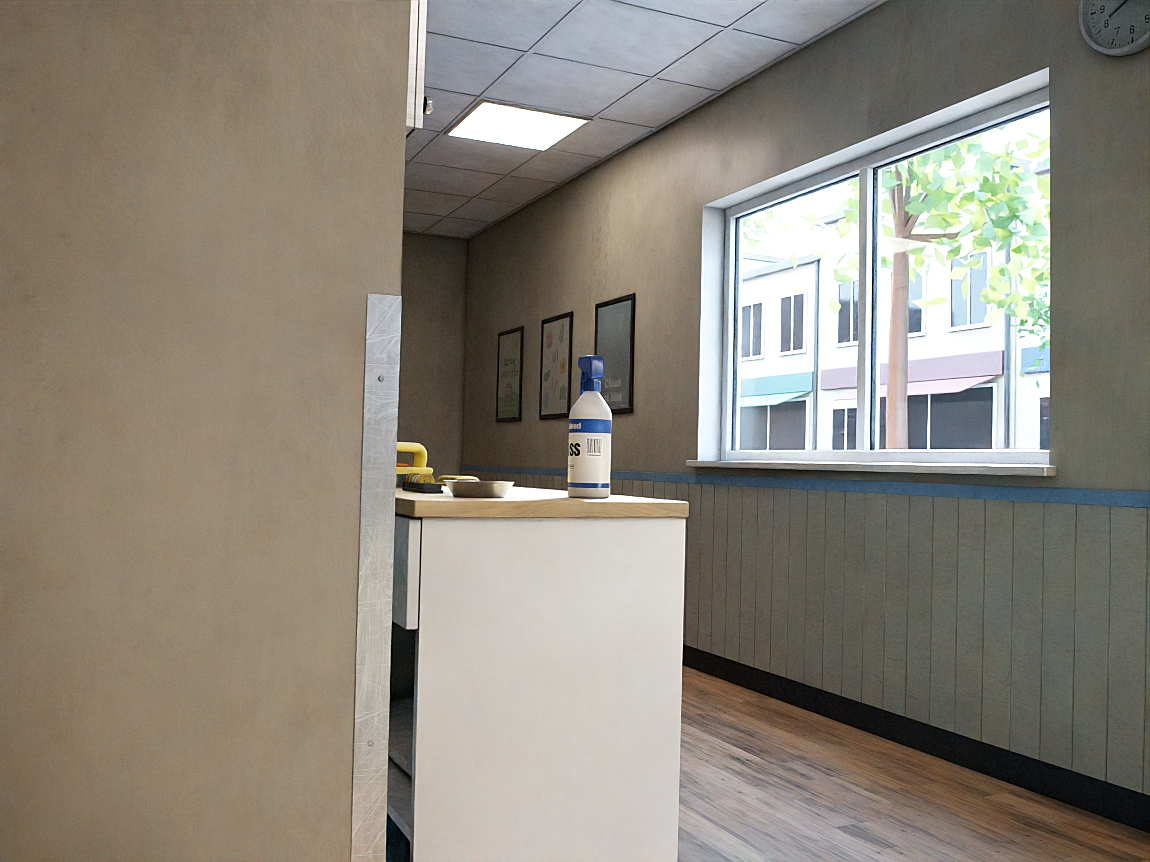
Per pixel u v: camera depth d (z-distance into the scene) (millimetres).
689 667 4838
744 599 4453
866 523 3761
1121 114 2854
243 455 1149
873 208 4026
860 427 4007
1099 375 2895
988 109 3465
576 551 1506
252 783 1144
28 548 1056
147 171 1113
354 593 1198
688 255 5009
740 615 4476
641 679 1546
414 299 7906
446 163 6052
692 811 2814
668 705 1564
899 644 3579
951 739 3342
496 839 1443
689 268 4996
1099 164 2917
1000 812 2842
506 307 7266
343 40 1207
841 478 3909
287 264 1175
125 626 1093
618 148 5683
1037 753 3026
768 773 3181
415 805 1395
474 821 1430
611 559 1529
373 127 1220
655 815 1551
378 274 1219
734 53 4318
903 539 3583
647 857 1543
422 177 6367
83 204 1085
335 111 1202
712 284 4917
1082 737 2887
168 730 1108
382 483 1214
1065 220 3019
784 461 4448
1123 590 2791
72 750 1068
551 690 1484
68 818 1064
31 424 1060
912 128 3700
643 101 4929
